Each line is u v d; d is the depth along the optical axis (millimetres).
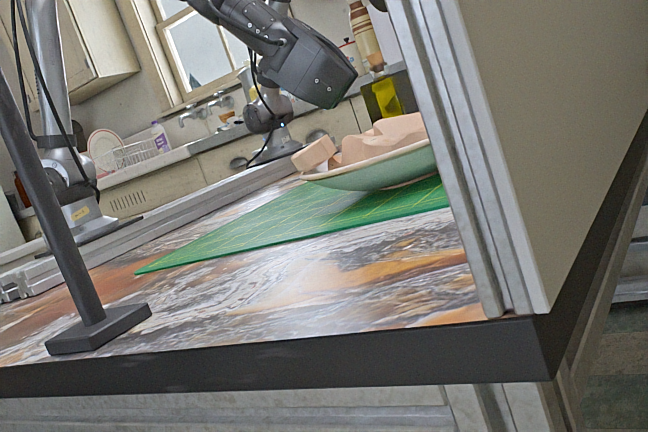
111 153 3387
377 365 290
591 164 344
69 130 983
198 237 863
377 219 519
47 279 889
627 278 1489
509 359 252
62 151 973
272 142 1447
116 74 3227
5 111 439
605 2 497
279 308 375
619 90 471
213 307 437
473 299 278
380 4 1115
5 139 443
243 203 1116
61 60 964
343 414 340
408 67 234
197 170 2595
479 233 244
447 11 220
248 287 458
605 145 386
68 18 3086
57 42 955
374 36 2241
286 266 482
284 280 439
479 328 255
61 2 3075
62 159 965
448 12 220
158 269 693
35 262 957
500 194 231
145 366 390
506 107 240
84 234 969
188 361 365
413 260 373
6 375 497
